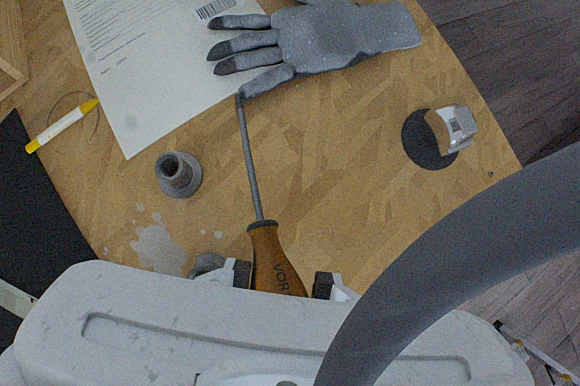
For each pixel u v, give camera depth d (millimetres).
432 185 353
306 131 335
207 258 294
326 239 324
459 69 382
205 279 152
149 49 313
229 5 337
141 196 295
